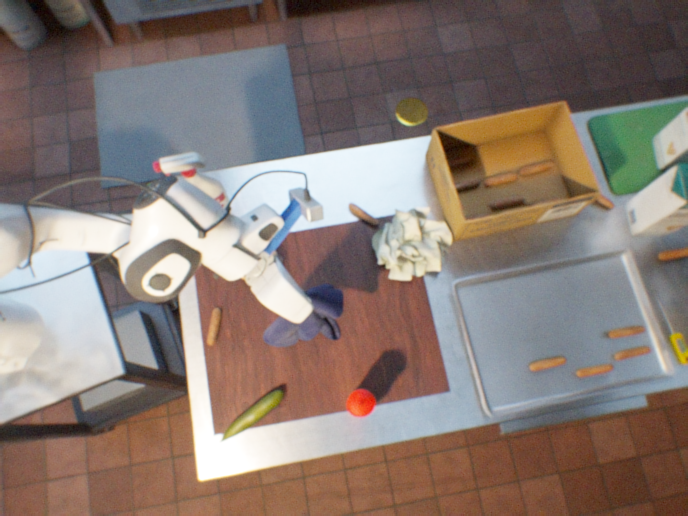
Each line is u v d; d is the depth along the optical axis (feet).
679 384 4.209
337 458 6.854
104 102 8.163
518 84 8.309
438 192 4.567
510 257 4.481
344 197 4.619
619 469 6.824
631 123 4.778
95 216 2.499
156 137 8.024
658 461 6.853
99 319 4.290
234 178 4.662
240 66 8.353
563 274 4.436
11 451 6.859
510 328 4.315
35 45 8.398
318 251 4.485
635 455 6.870
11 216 2.310
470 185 4.581
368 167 4.694
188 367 4.233
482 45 8.498
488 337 4.296
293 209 2.793
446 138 4.481
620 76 8.357
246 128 8.067
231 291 4.393
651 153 4.701
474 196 4.611
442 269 4.451
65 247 2.678
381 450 6.878
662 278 4.437
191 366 4.235
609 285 4.412
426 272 4.444
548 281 4.420
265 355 4.256
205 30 8.547
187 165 3.773
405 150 4.739
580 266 4.455
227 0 7.893
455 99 8.230
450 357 4.260
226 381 4.202
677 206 3.905
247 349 4.268
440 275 4.438
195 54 8.428
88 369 4.186
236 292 4.391
